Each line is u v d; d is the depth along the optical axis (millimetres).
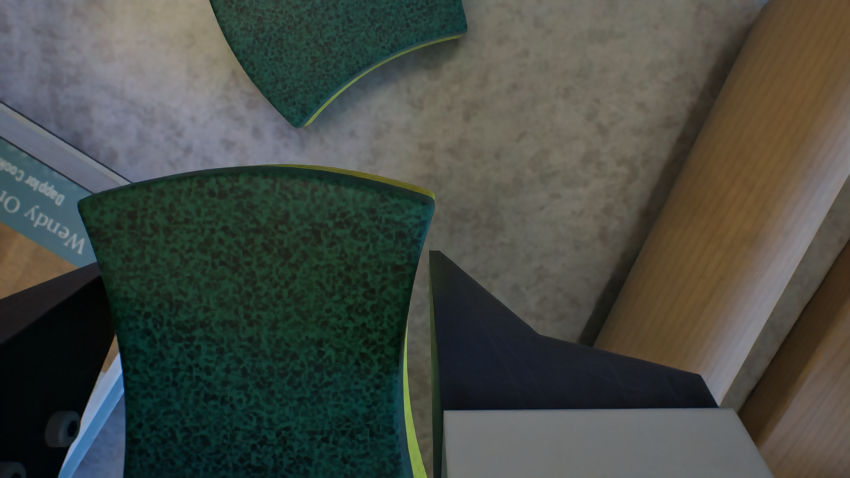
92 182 239
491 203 264
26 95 247
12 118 245
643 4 247
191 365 115
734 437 69
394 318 113
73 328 107
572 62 251
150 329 114
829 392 266
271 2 216
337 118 253
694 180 230
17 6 239
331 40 219
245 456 118
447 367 82
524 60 250
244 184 109
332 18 217
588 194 265
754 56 221
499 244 268
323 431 117
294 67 221
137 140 253
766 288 219
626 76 253
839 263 271
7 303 102
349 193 109
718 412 72
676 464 66
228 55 246
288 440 117
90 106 249
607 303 277
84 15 241
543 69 252
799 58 207
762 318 225
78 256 229
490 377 80
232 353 114
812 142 206
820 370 264
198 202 110
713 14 249
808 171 208
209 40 245
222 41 245
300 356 114
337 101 252
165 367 115
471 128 256
